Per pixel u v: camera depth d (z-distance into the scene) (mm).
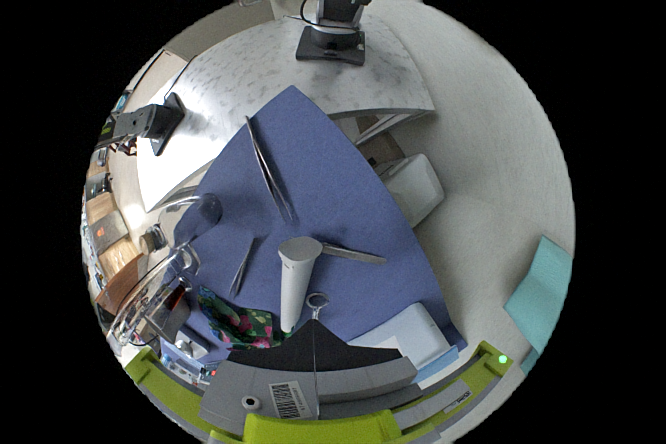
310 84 206
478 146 315
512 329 113
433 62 182
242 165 133
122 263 610
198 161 235
